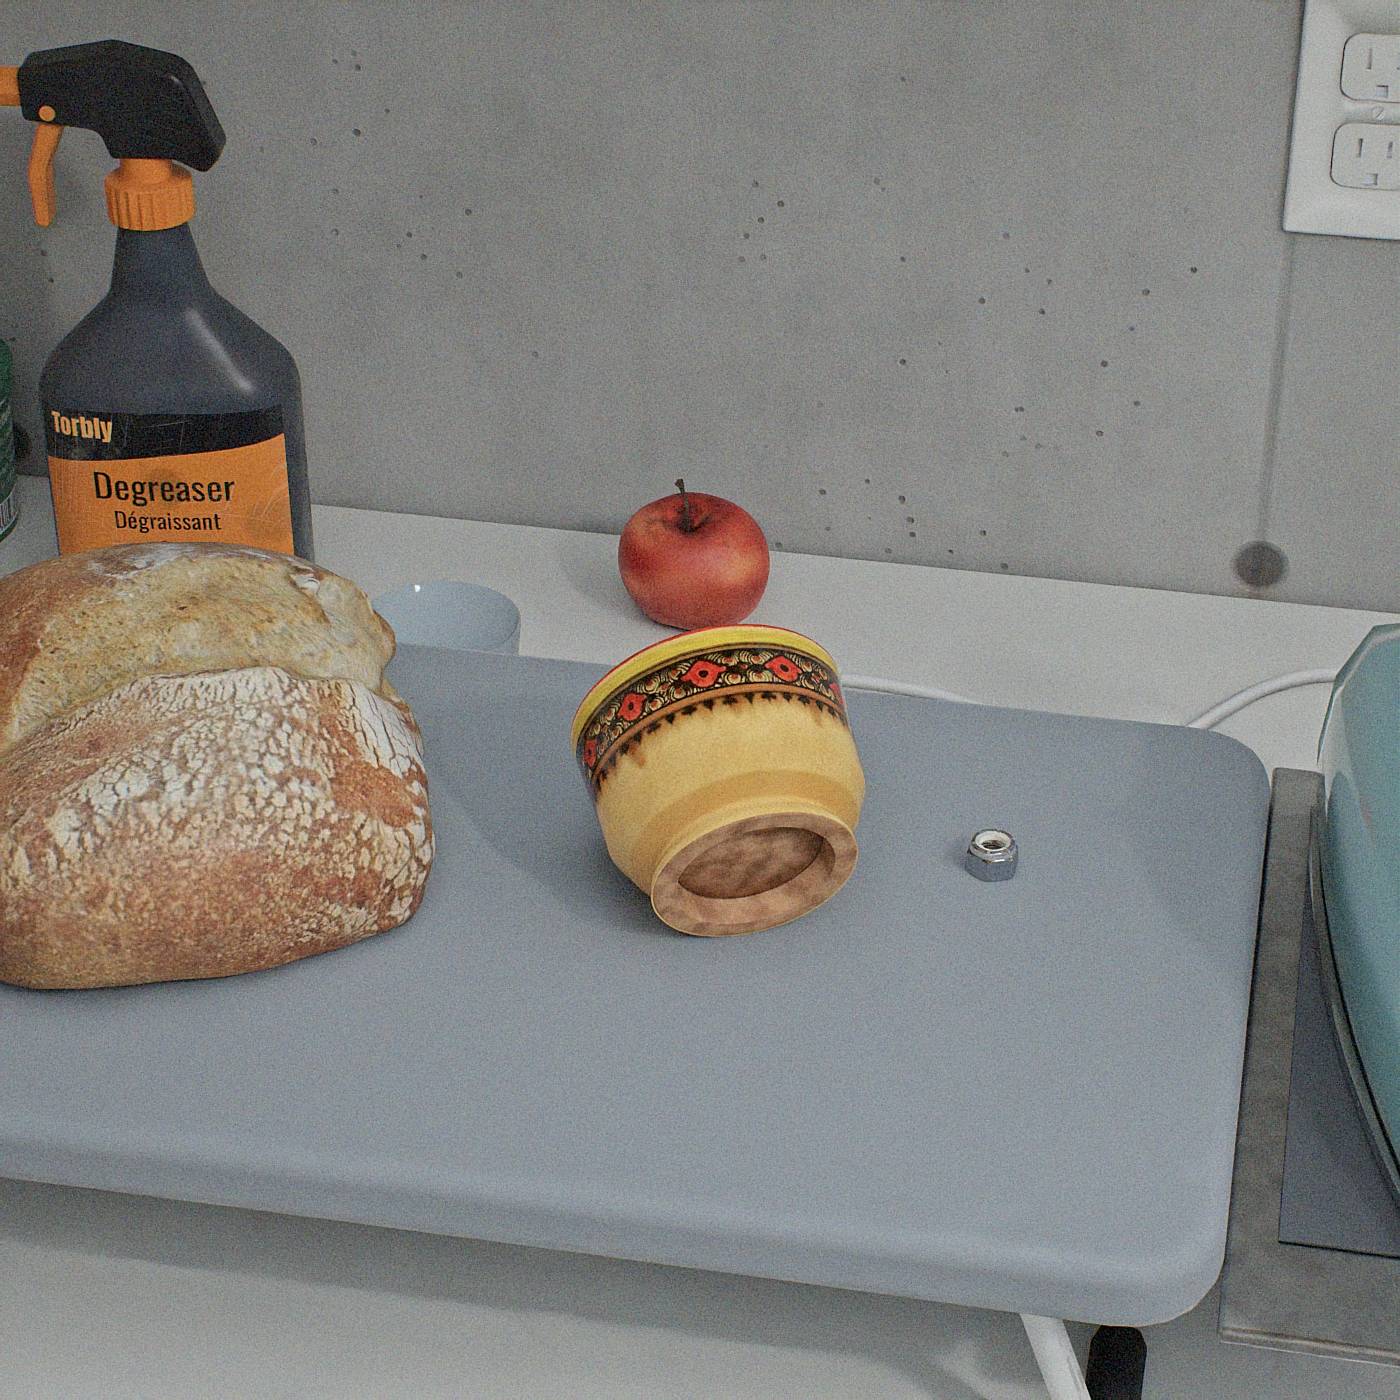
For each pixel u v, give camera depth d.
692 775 0.959
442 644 1.378
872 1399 0.980
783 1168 0.907
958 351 1.392
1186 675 1.365
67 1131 0.921
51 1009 0.968
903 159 1.350
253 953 0.966
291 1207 0.917
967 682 1.357
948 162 1.347
